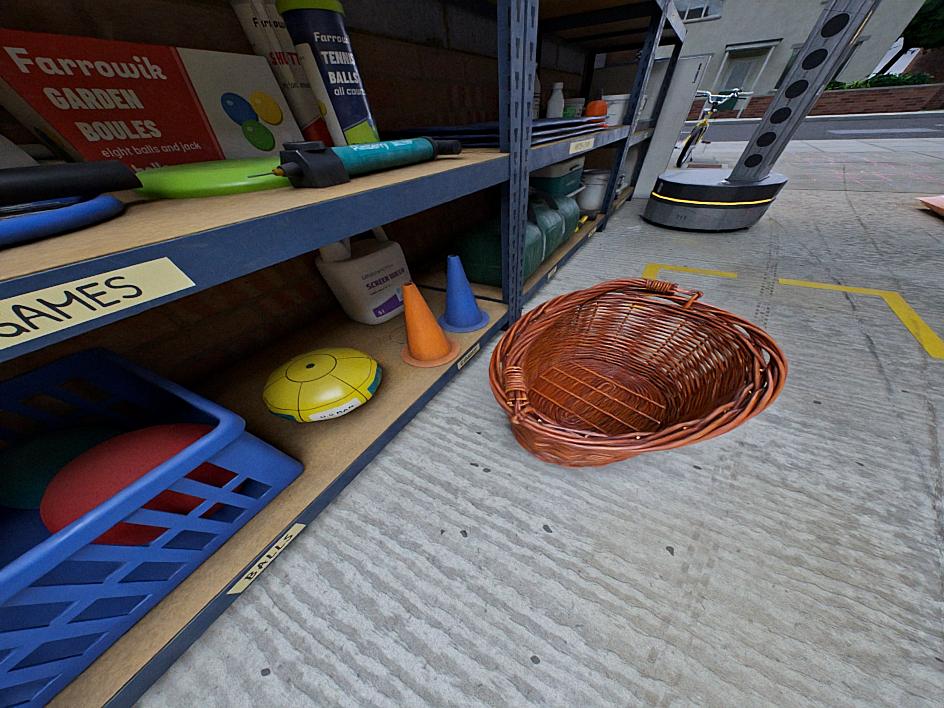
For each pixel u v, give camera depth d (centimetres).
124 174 25.8
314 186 31.2
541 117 113.0
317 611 38.5
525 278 84.7
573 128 73.2
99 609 32.6
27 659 29.7
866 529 43.0
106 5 37.5
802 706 30.7
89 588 26.4
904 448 52.5
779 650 33.9
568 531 44.5
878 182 211.3
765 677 32.4
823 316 85.2
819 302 91.1
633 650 34.4
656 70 153.8
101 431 41.8
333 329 75.8
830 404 60.7
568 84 153.7
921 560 39.8
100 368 44.7
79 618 32.1
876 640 34.2
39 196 23.1
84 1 36.2
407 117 80.5
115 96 34.0
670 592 38.4
